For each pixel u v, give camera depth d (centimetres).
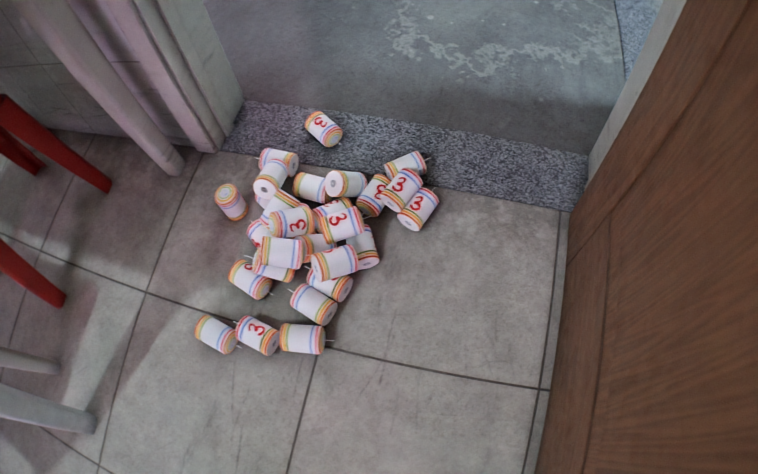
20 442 69.2
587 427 51.5
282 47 113.5
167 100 82.4
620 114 75.4
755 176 26.6
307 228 81.3
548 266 85.8
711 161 34.1
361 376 78.2
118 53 71.9
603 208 66.5
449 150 97.1
